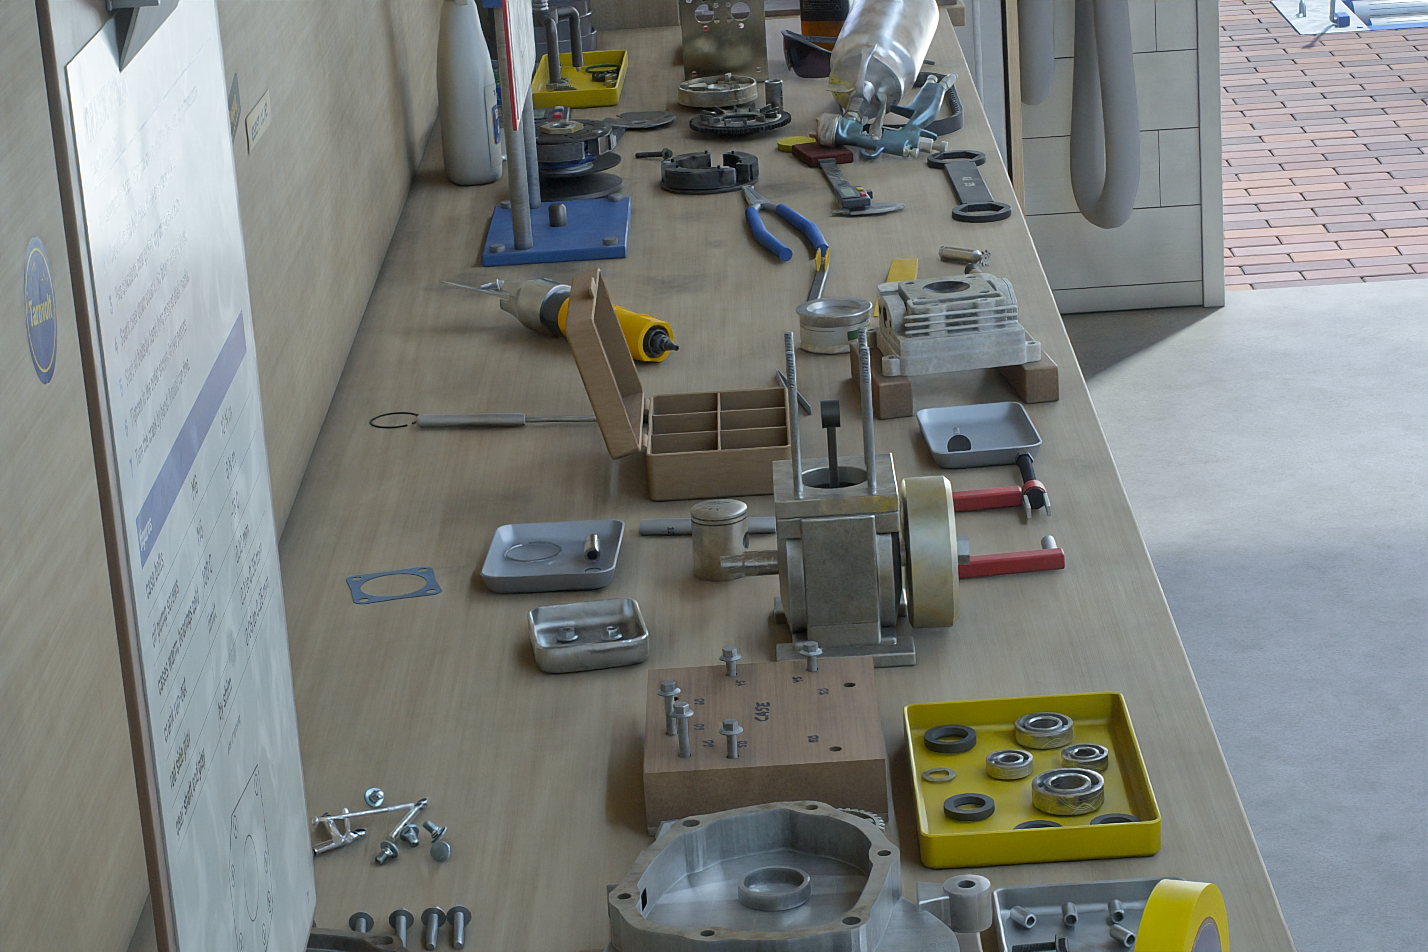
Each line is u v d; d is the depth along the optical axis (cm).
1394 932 381.1
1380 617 474.8
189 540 85.2
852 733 200.2
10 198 170.1
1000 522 247.1
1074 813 195.7
